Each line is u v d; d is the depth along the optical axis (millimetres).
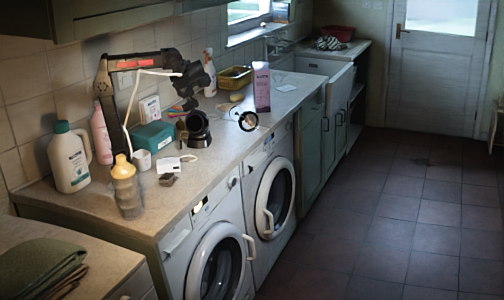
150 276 971
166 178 1228
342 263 2190
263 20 3151
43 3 862
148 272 962
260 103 1926
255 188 1799
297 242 2319
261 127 1783
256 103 1917
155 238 996
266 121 1852
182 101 1969
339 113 2945
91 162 1277
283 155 2120
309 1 3747
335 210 2690
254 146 1642
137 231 991
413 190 3033
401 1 3756
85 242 947
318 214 2623
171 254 1107
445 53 3844
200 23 2076
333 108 2737
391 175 3223
